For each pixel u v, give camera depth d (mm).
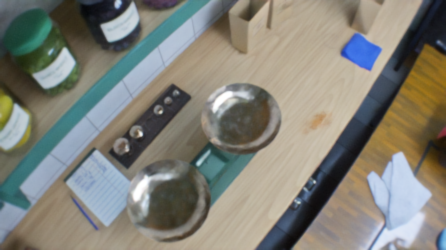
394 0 1259
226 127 866
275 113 865
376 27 1187
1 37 530
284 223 1704
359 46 1120
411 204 969
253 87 891
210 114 869
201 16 1104
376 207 993
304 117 1018
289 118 1017
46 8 591
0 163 452
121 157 939
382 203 982
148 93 1059
